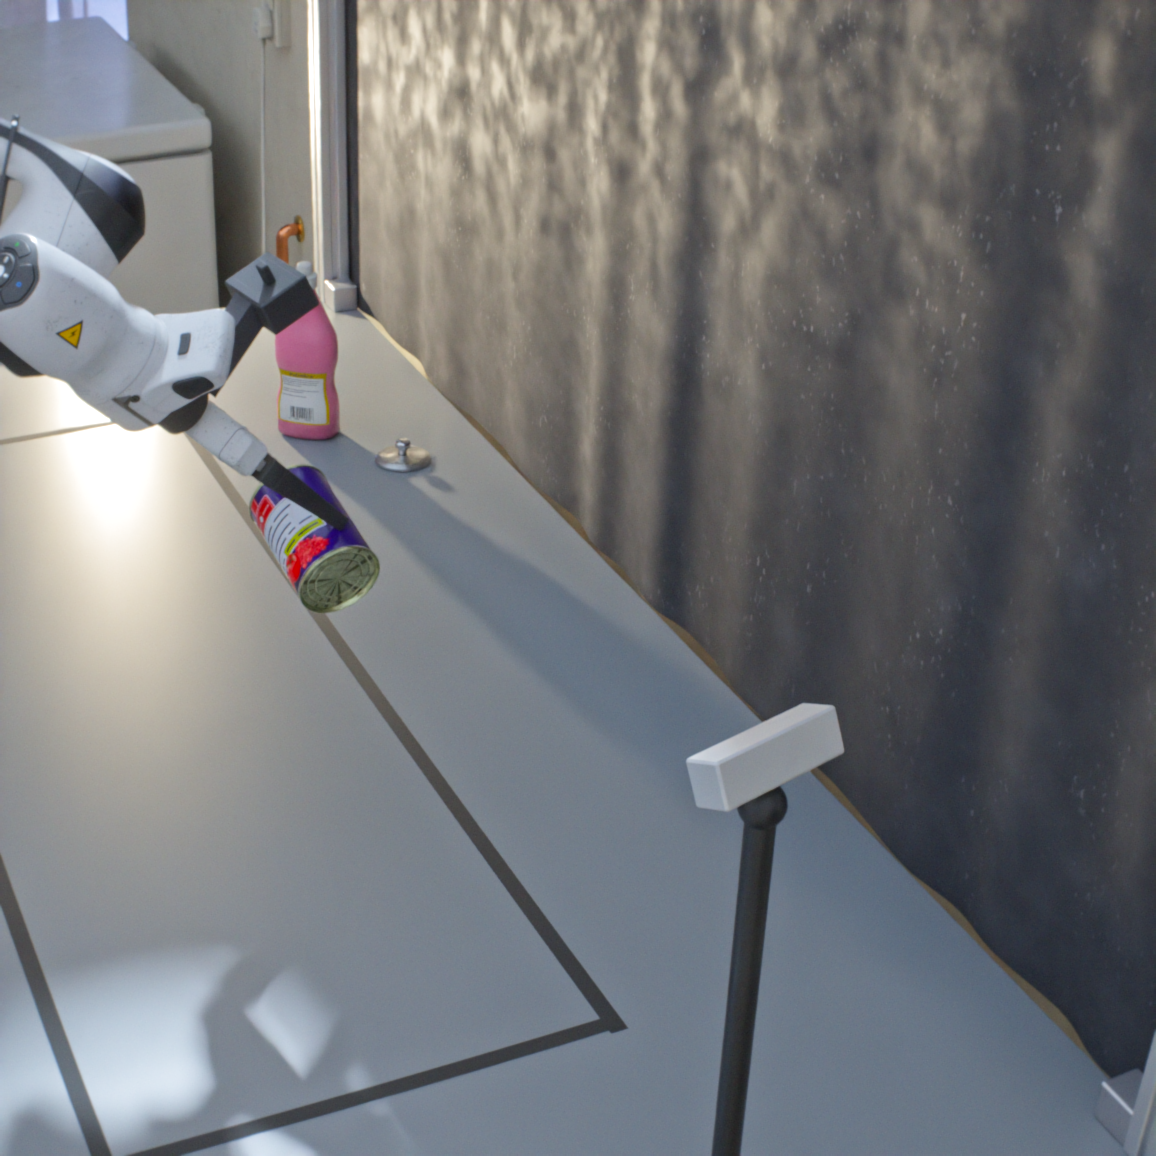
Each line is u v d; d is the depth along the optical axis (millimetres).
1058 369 1401
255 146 3514
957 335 1499
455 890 1674
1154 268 1282
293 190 3346
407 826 1750
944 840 1662
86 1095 1438
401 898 1661
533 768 1835
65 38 3872
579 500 2253
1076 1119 1449
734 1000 1134
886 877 1707
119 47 3806
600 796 1800
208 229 3462
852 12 1540
